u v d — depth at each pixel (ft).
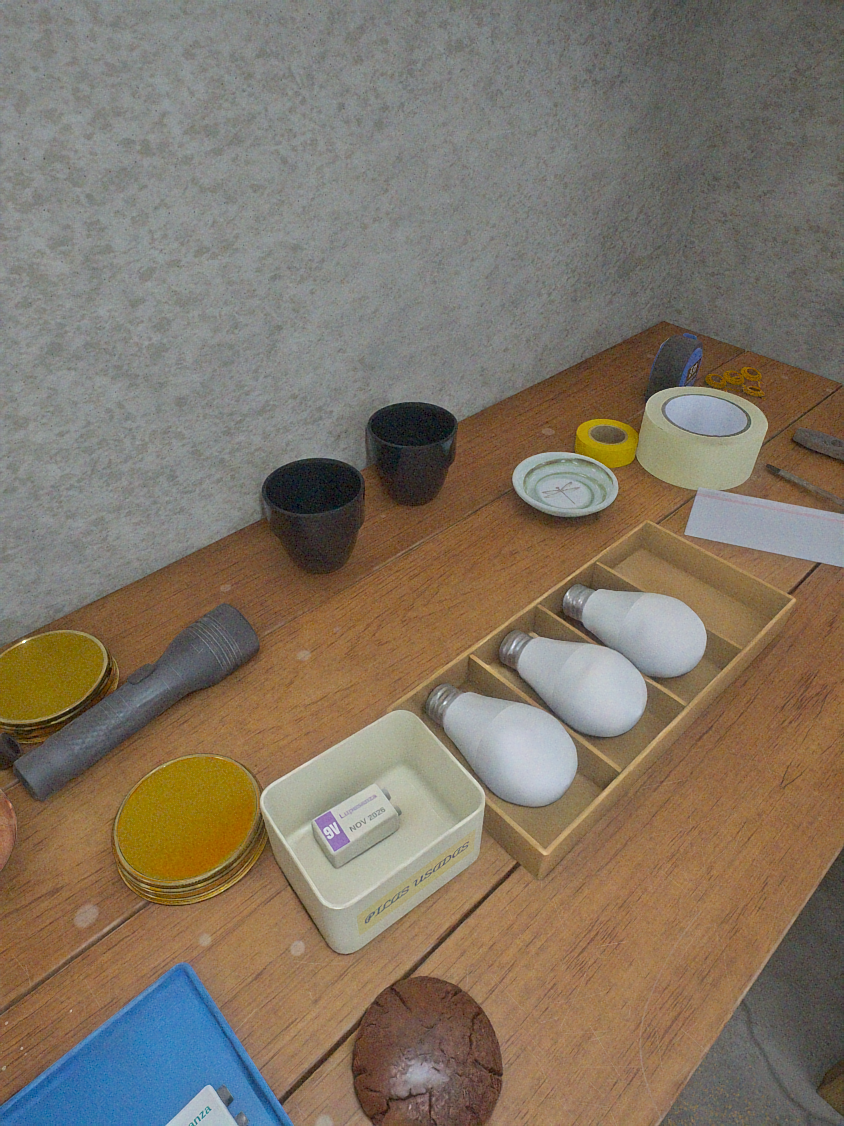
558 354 2.837
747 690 1.671
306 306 1.911
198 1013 1.160
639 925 1.276
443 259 2.166
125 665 1.715
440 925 1.274
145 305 1.613
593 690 1.441
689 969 1.223
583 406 2.656
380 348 2.168
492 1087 1.058
